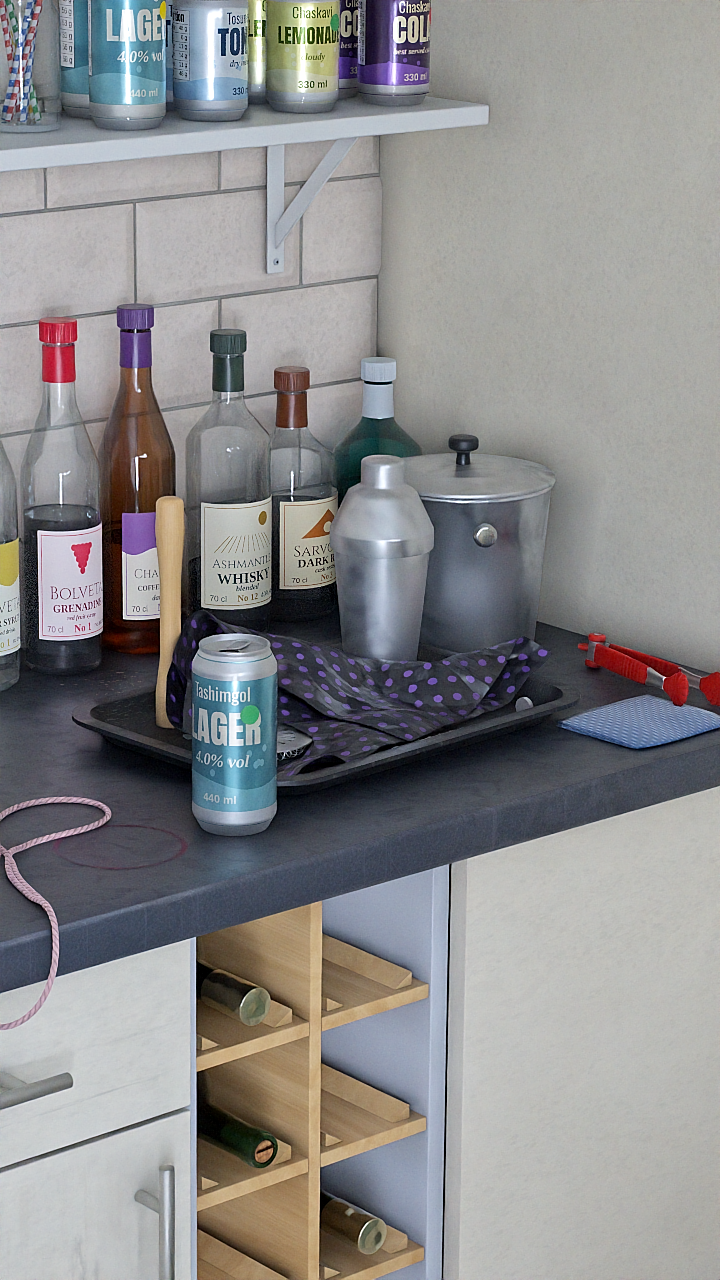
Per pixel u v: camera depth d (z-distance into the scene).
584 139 3.012
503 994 2.721
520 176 3.084
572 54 3.005
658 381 2.993
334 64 2.961
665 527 3.018
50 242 2.987
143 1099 2.484
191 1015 2.525
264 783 2.553
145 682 2.959
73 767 2.722
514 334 3.127
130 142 2.782
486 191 3.122
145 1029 2.471
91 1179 2.468
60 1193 2.450
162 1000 2.476
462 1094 2.715
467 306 3.170
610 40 2.966
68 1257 2.469
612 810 2.730
